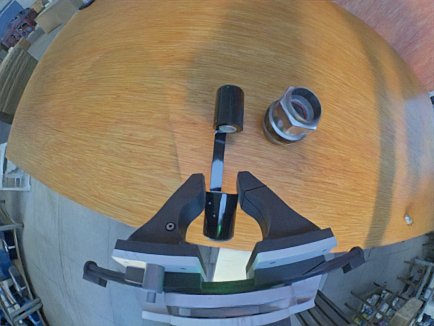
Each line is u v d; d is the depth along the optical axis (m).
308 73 0.193
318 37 0.207
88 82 0.184
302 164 0.178
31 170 0.165
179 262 0.058
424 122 0.212
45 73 0.188
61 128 0.175
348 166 0.179
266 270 0.064
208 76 0.186
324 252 0.063
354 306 0.809
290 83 0.189
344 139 0.184
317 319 0.173
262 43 0.197
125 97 0.181
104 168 0.171
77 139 0.174
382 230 0.170
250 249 0.166
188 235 0.166
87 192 0.167
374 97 0.198
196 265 0.058
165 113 0.180
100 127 0.176
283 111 0.124
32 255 0.766
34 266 0.748
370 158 0.183
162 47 0.191
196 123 0.179
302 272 0.060
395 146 0.189
